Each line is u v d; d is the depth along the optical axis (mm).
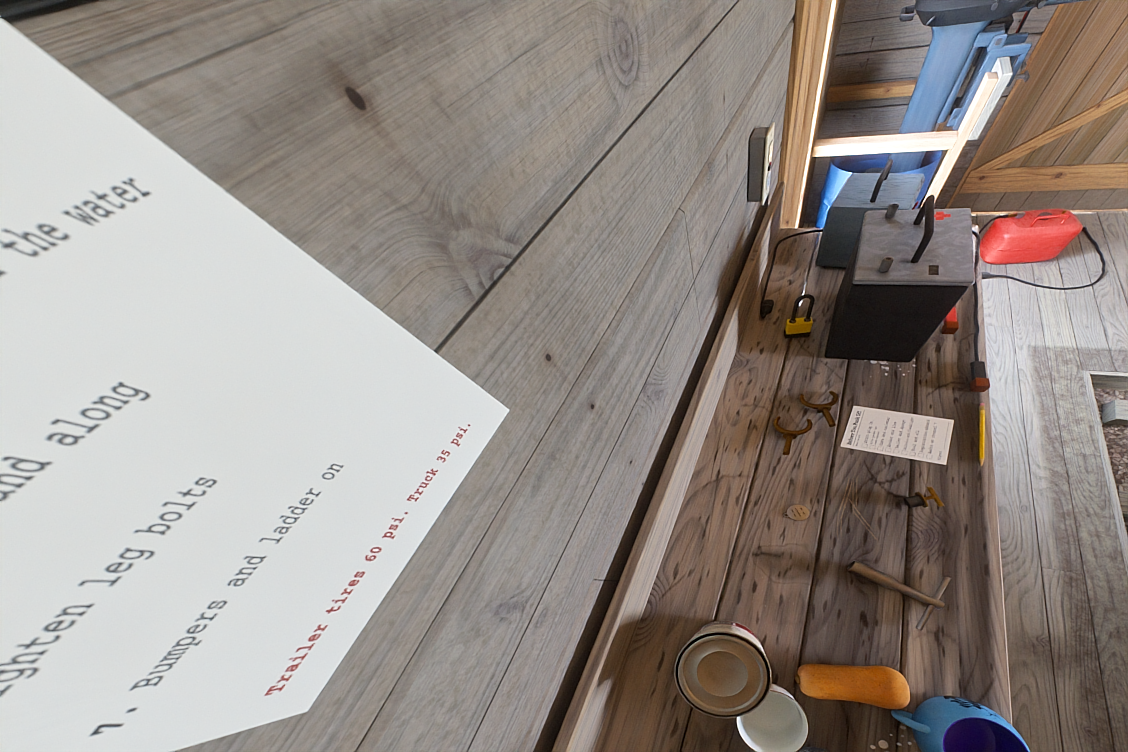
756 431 656
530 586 288
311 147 110
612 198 267
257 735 134
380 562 160
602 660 399
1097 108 1716
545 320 229
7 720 83
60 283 77
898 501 560
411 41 128
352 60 114
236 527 113
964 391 641
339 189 119
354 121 118
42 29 73
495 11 153
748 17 448
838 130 1944
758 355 747
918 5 1197
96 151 77
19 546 80
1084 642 1146
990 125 1812
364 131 121
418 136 137
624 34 235
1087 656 1128
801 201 1673
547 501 281
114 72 79
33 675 85
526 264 203
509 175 179
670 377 499
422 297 153
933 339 708
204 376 99
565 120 205
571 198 225
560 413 276
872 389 669
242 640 121
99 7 78
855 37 1615
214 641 114
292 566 129
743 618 507
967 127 1337
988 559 504
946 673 447
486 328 188
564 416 278
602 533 403
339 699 161
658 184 330
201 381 99
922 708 411
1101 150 1866
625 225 293
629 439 411
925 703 416
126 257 84
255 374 108
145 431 92
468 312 176
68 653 89
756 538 560
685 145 364
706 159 429
